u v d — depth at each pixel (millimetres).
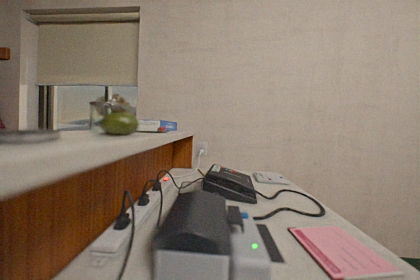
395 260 242
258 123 755
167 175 632
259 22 743
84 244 249
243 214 272
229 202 417
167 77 783
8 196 153
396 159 714
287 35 735
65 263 218
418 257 717
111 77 869
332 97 727
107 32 870
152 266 220
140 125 481
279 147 751
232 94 761
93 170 260
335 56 722
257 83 751
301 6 727
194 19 765
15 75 844
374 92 714
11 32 839
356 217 733
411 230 717
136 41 857
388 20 702
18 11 833
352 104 722
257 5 742
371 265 226
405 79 703
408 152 709
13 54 841
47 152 85
